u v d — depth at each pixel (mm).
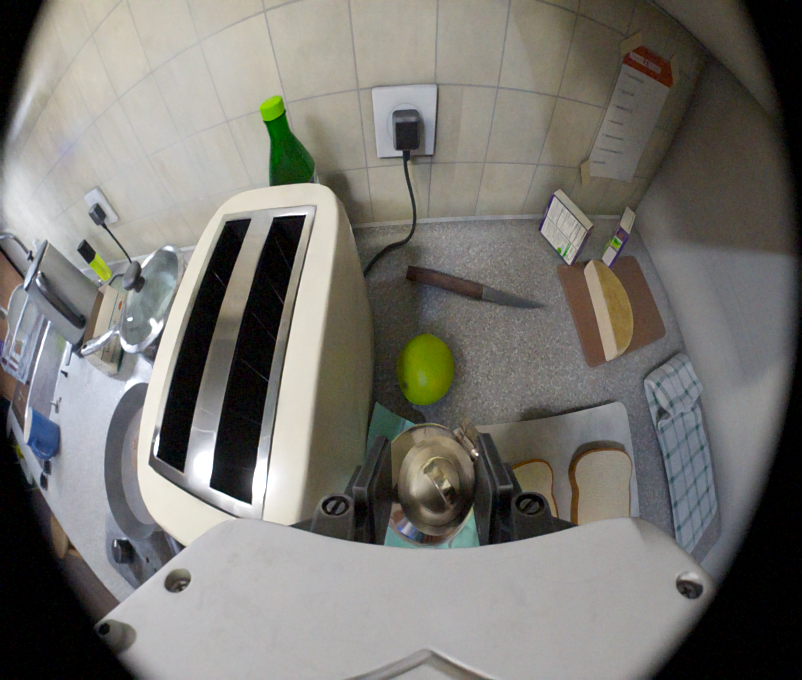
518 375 310
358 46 250
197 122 278
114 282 424
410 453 95
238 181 360
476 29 236
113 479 190
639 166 343
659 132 285
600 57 231
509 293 371
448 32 240
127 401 253
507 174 380
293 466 112
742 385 137
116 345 318
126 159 280
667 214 331
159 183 331
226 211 209
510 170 374
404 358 275
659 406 243
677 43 172
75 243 378
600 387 284
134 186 318
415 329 352
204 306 173
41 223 285
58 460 179
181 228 412
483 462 81
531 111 303
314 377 136
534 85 276
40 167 193
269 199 211
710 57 151
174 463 114
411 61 265
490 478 71
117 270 443
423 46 252
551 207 383
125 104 220
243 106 279
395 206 422
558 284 372
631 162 339
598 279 333
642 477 208
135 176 308
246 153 328
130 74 196
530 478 227
